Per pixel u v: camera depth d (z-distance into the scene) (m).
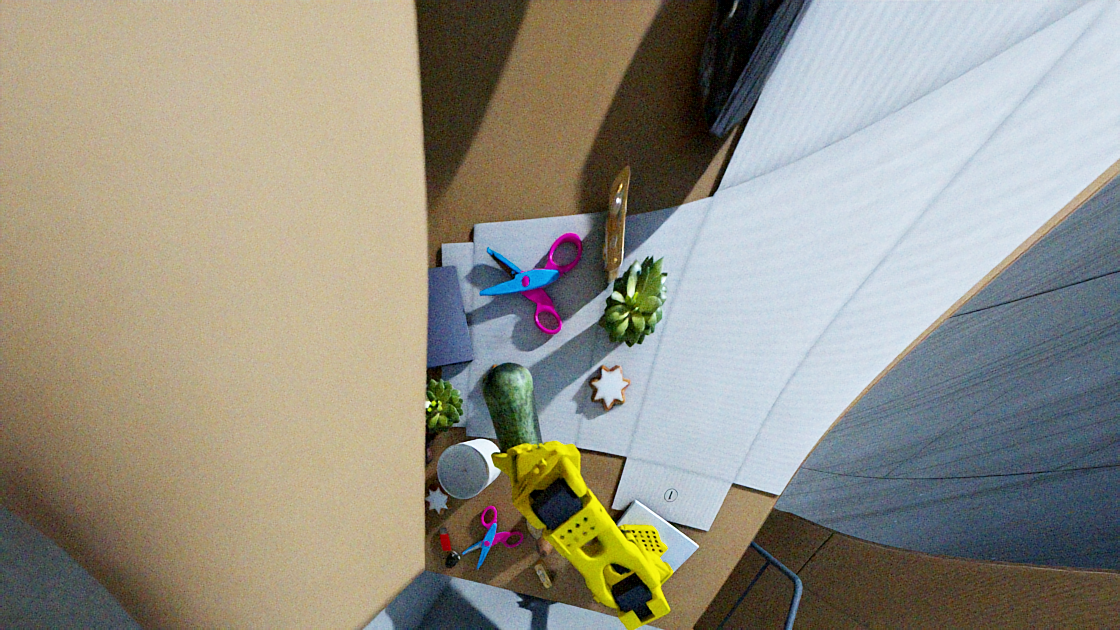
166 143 0.061
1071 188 0.230
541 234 0.271
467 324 0.344
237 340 0.077
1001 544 0.888
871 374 0.272
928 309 0.252
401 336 0.137
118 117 0.059
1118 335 0.684
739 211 0.239
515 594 1.436
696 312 0.275
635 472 0.410
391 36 0.097
